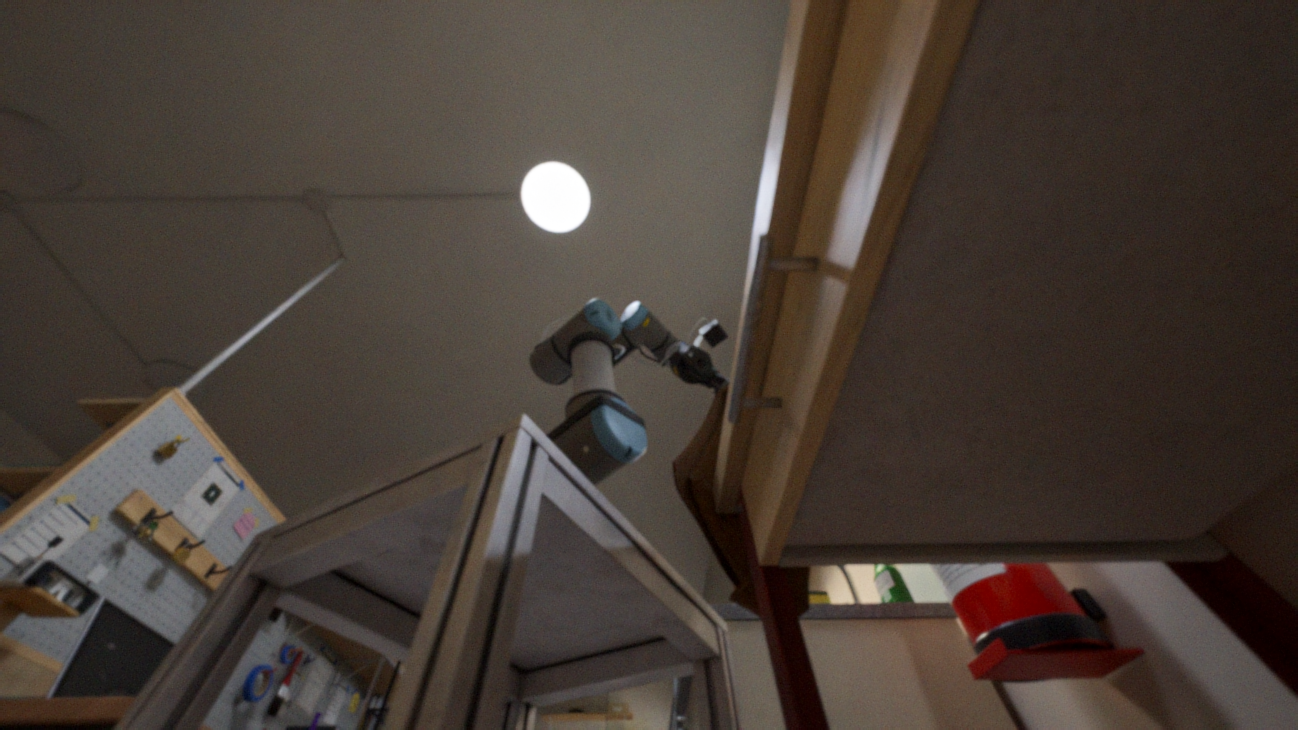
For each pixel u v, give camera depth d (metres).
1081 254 0.263
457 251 2.209
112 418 1.357
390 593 0.524
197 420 1.441
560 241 2.184
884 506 0.413
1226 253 0.264
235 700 1.568
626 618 0.570
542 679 0.650
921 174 0.235
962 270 0.269
